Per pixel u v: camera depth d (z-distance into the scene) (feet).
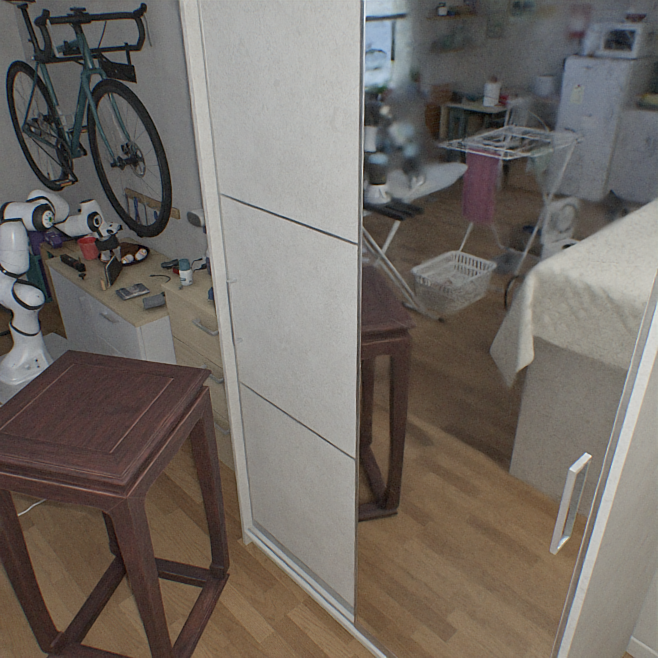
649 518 4.539
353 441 5.385
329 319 5.016
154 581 5.329
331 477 5.870
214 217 5.647
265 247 5.318
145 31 8.965
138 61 9.398
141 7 8.405
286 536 7.055
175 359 9.544
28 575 5.789
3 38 12.137
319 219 4.666
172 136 9.448
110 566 7.326
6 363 8.412
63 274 10.346
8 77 11.105
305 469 6.182
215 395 8.142
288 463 6.399
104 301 9.395
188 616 6.733
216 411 8.297
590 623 4.382
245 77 4.710
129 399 5.452
